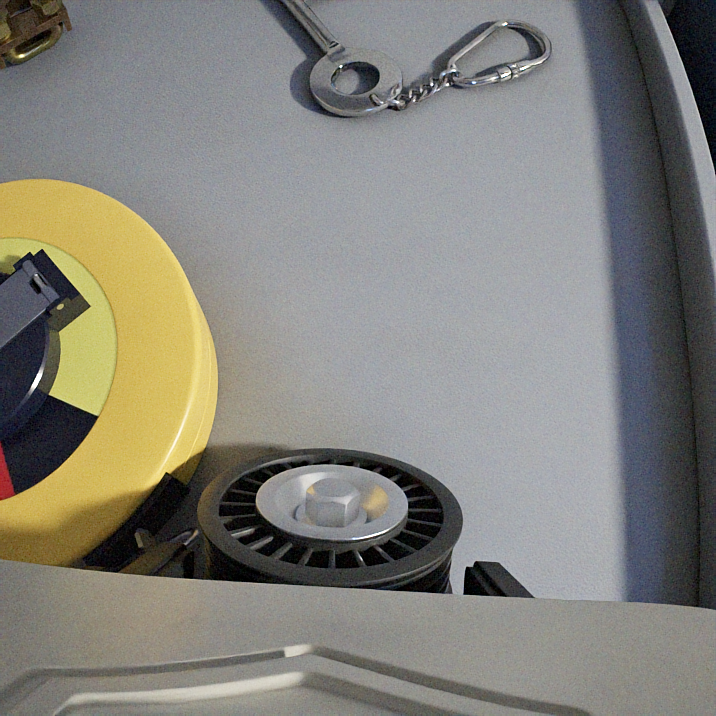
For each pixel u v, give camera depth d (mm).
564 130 226
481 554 172
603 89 235
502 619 57
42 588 55
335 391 185
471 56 235
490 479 179
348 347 191
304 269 199
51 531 140
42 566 62
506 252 206
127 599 55
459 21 242
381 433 182
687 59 305
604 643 51
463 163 217
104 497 143
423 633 51
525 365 192
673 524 178
